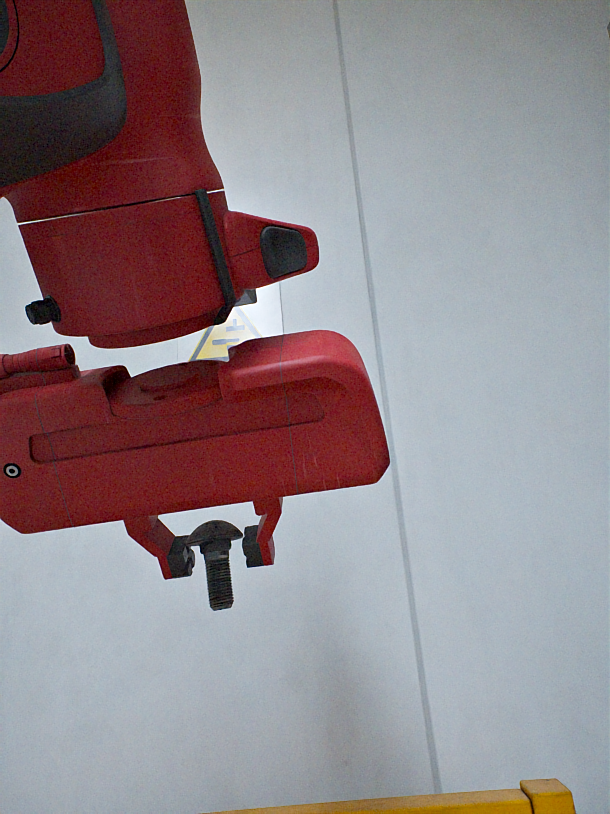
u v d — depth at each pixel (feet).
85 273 0.723
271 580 2.319
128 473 0.922
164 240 0.725
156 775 2.138
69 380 0.911
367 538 2.350
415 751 2.123
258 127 2.980
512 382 2.518
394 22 3.140
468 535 2.337
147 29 0.666
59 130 0.556
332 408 0.877
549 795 1.865
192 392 0.847
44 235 0.722
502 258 2.698
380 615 2.262
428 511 2.372
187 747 2.159
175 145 0.726
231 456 0.910
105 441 0.910
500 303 2.631
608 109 2.912
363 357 2.584
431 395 2.517
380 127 2.946
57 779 2.150
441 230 2.756
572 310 2.605
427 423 2.481
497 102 2.957
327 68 3.071
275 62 3.098
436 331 2.605
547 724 2.131
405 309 2.644
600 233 2.712
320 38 3.132
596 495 2.362
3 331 2.700
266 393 0.863
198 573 2.339
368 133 2.939
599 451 2.414
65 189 0.682
